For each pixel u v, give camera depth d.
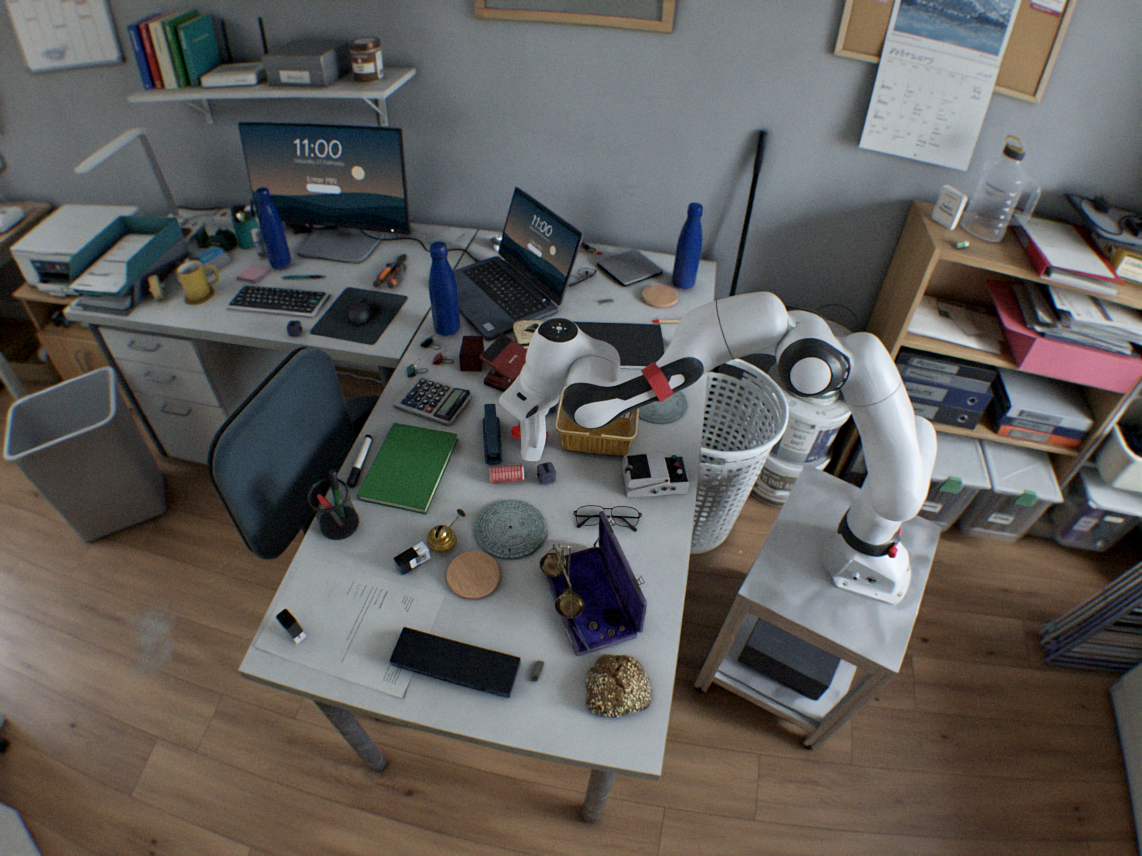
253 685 1.768
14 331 2.851
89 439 1.790
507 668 1.090
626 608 1.186
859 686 1.400
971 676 1.844
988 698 1.791
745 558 2.141
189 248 2.002
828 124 1.634
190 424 2.119
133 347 1.831
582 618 1.173
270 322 1.734
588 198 1.954
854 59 1.492
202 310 1.770
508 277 1.866
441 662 1.091
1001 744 1.688
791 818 1.576
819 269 1.962
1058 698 1.776
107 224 2.035
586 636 1.149
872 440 1.173
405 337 1.699
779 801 1.608
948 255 1.521
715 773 1.664
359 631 1.144
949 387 1.829
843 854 1.504
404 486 1.350
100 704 1.669
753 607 1.423
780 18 1.462
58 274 2.060
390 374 1.753
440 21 1.625
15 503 2.137
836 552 1.425
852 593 1.419
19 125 2.046
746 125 1.690
